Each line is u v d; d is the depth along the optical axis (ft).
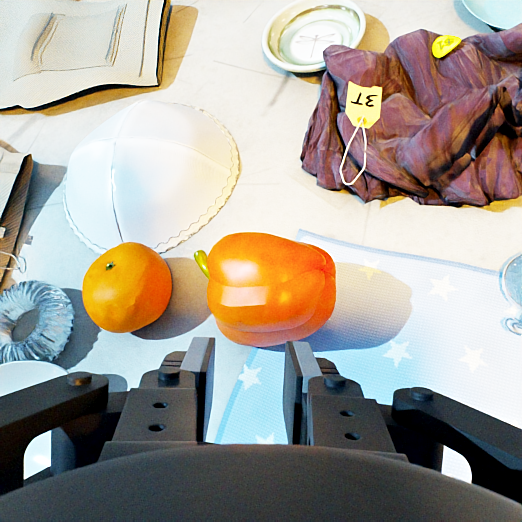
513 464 0.292
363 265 1.282
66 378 0.375
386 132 1.336
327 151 1.381
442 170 1.235
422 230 1.292
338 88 1.399
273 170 1.484
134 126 1.451
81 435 0.355
